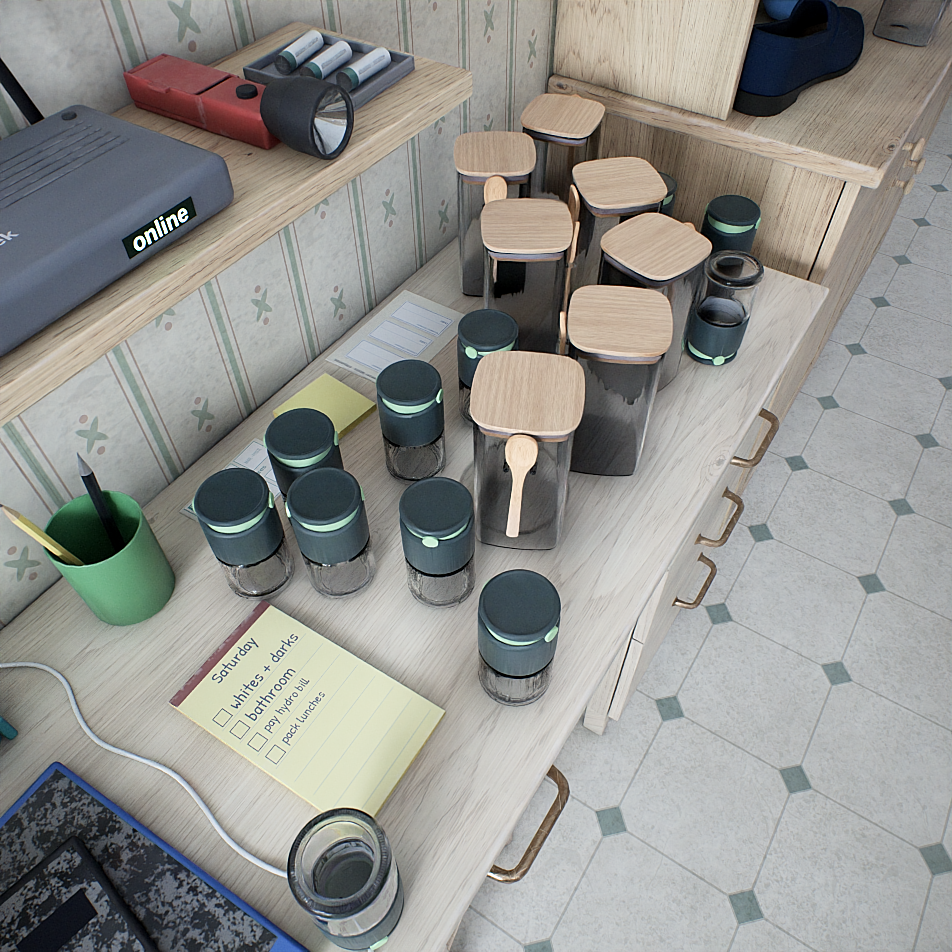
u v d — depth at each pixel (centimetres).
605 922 117.9
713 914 118.5
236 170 50.3
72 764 59.2
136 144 45.4
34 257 38.4
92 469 67.9
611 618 67.0
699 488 76.0
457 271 98.2
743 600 153.2
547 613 54.5
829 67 103.5
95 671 64.0
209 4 58.4
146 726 61.0
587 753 134.1
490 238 74.3
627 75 100.9
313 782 57.7
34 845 54.3
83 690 62.9
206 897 52.2
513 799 57.5
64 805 56.0
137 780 58.4
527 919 118.2
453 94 58.6
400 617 67.1
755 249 107.0
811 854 123.9
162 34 56.3
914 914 118.5
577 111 90.4
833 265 109.0
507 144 85.6
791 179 98.1
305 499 60.9
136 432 70.4
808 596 153.7
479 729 60.8
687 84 97.5
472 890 53.8
